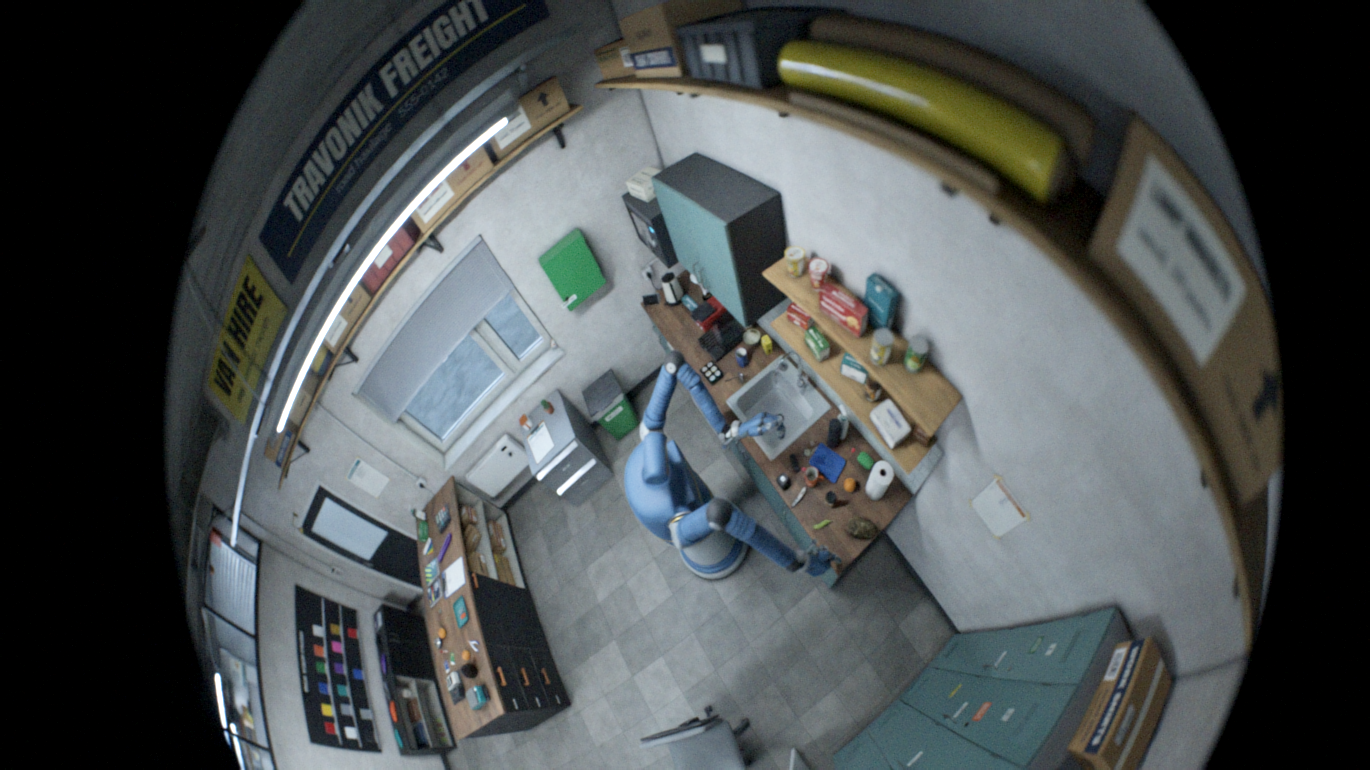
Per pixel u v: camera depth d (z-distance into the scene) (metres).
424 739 2.042
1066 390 0.668
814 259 1.410
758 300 1.819
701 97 1.403
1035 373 0.762
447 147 0.644
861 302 1.395
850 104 0.533
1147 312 0.200
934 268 0.951
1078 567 0.800
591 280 2.468
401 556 2.767
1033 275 0.623
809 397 2.243
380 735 1.621
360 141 0.822
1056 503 0.849
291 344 1.020
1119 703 0.358
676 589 2.803
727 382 2.431
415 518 2.671
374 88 0.683
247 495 0.849
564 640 2.778
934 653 2.123
